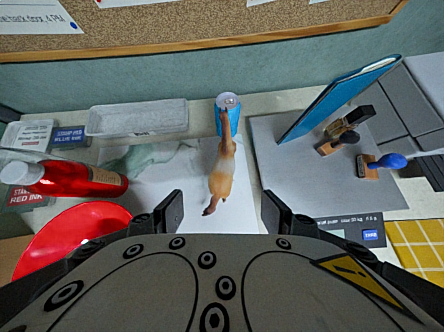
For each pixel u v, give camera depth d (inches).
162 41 11.42
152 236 2.06
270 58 14.14
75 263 2.27
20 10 9.31
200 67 14.19
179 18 10.20
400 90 12.21
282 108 16.91
